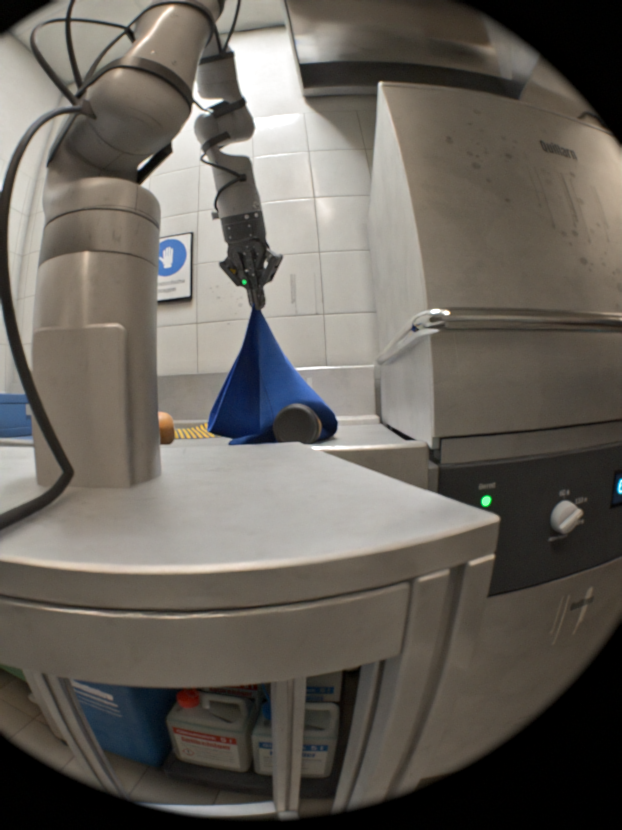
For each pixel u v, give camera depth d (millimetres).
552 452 418
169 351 1283
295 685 393
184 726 605
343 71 1162
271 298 1221
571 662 363
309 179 1208
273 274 673
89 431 215
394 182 542
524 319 355
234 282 701
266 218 1232
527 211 421
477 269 439
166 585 106
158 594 106
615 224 380
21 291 1436
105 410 217
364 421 997
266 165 1239
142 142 246
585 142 385
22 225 1423
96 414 216
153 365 257
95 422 216
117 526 145
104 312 223
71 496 189
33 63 1167
